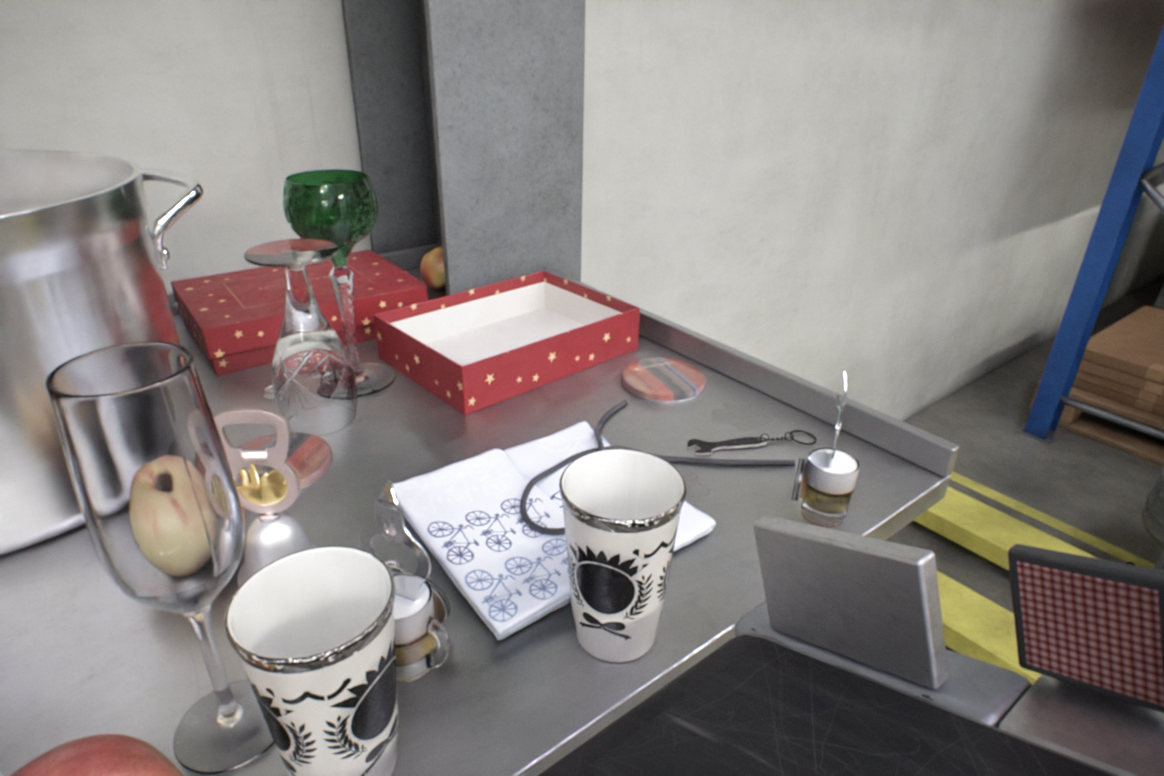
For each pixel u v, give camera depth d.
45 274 0.465
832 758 0.263
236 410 0.430
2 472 0.476
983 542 1.919
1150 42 2.818
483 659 0.435
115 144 0.855
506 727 0.393
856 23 1.645
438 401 0.724
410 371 0.760
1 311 0.449
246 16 0.892
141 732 0.385
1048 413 2.516
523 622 0.445
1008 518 1.997
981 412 2.732
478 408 0.708
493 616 0.444
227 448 0.441
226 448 0.441
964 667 0.302
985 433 2.592
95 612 0.461
